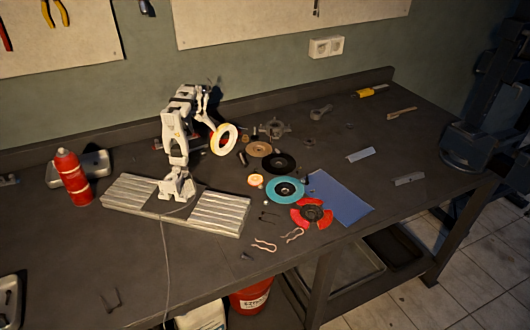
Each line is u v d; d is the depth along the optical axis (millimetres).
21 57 955
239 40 1218
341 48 1431
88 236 915
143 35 1098
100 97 1157
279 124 1302
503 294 1728
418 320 1622
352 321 1620
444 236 2032
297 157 1196
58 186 1055
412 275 1613
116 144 1247
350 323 1612
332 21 1343
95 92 1139
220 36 1178
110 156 1201
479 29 1831
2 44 918
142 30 1087
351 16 1368
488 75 1610
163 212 923
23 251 875
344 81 1564
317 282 1165
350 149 1234
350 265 1658
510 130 1038
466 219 1443
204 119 1051
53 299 769
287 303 1503
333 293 1539
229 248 884
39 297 773
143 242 899
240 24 1183
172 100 929
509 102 2493
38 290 787
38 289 789
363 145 1255
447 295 1725
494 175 1142
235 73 1333
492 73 1591
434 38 1716
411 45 1672
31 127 1115
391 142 1270
